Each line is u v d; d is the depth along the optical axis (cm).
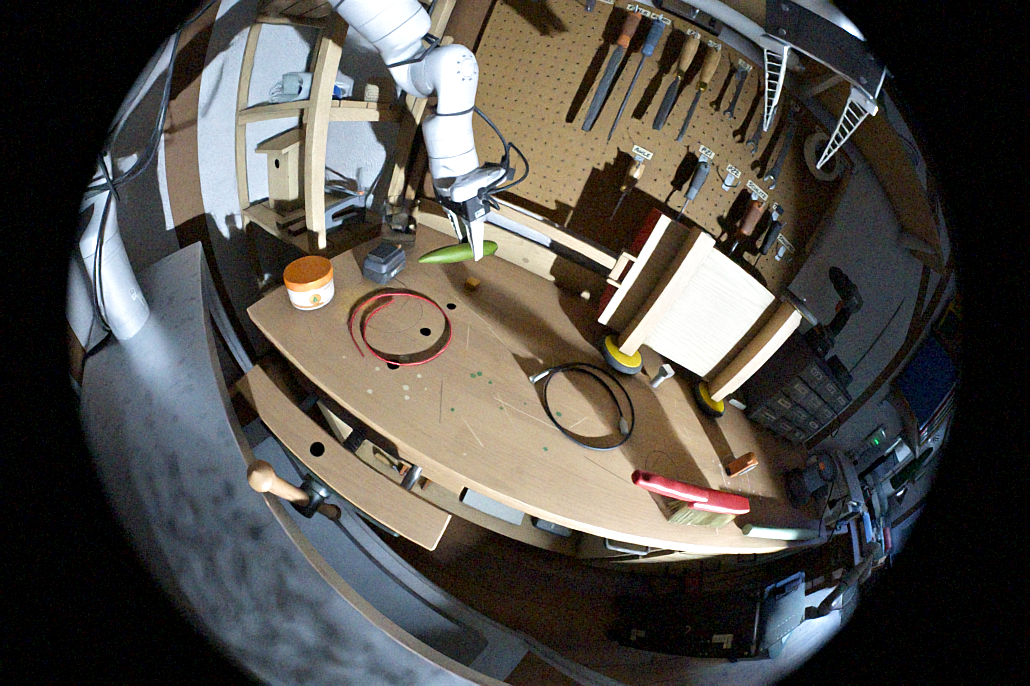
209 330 23.4
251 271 73.3
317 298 34.7
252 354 86.2
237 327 73.6
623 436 37.1
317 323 34.1
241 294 71.6
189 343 17.8
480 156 55.8
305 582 9.7
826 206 28.8
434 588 52.7
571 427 36.0
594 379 45.1
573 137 47.2
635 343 46.9
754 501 30.6
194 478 9.3
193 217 37.4
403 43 15.0
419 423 29.4
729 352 44.7
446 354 39.1
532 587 68.5
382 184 70.6
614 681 13.9
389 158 64.8
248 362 55.7
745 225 39.4
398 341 37.7
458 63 19.2
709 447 39.7
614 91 38.4
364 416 27.3
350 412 28.9
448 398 33.5
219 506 9.6
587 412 39.0
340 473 21.1
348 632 7.7
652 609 48.3
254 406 21.0
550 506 26.1
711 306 41.7
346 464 22.2
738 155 35.4
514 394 37.6
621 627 54.3
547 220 62.3
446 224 68.2
